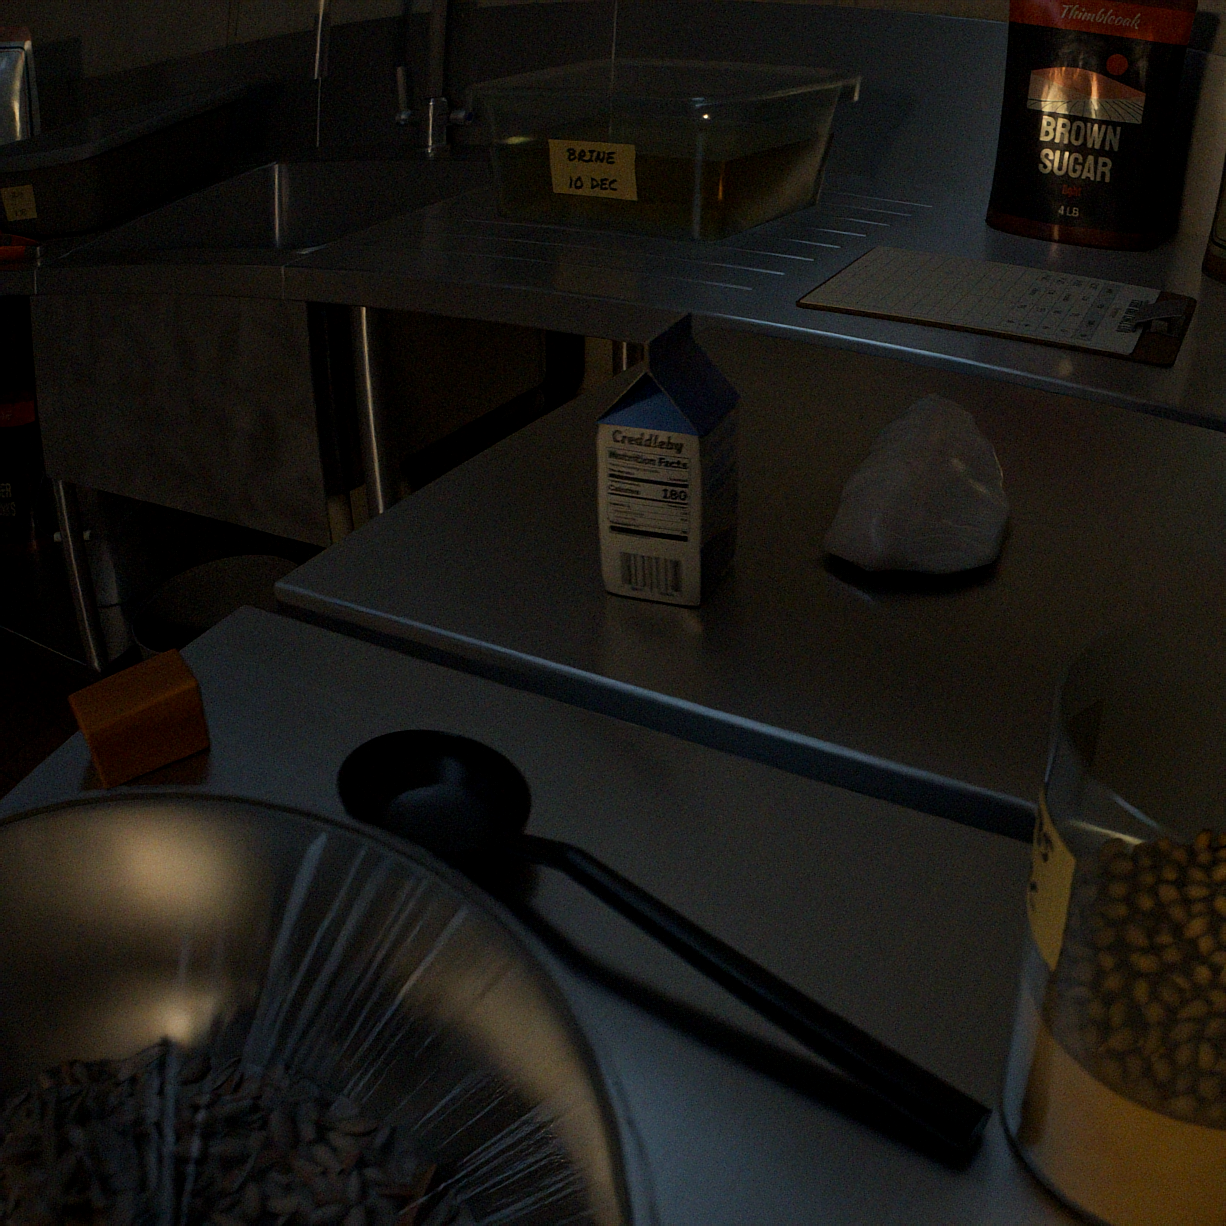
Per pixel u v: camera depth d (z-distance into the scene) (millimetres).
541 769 528
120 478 1383
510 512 709
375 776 495
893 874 502
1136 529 769
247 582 1805
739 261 1158
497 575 651
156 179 1450
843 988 452
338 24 1586
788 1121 403
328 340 1248
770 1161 390
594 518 711
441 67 1555
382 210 1622
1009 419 889
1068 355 1017
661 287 1075
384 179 1594
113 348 1267
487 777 503
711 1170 384
